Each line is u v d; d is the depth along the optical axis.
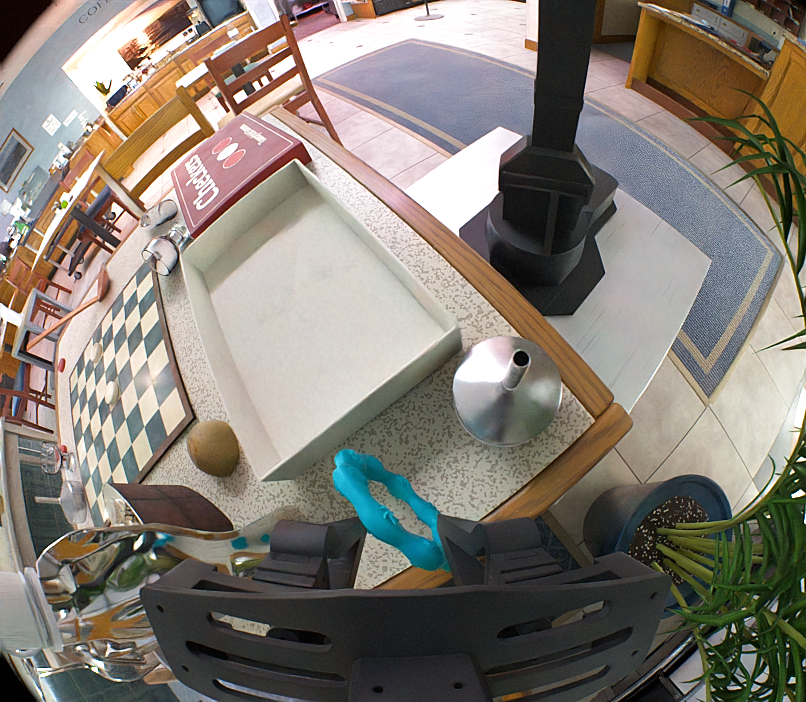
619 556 0.079
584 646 0.067
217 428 0.248
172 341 0.312
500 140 0.509
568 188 0.286
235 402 0.237
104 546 0.065
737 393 0.820
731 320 0.897
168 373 0.292
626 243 0.408
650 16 0.795
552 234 0.314
